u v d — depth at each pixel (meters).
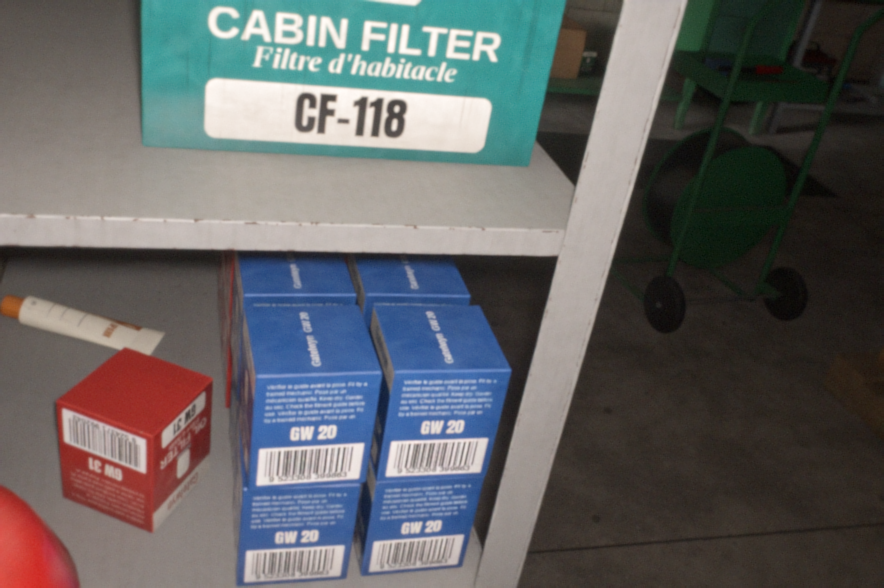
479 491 0.705
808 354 2.866
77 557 0.696
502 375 0.645
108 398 0.705
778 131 4.869
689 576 1.961
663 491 2.189
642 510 2.119
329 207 0.515
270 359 0.610
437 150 0.591
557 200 0.574
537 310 2.836
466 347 0.660
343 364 0.619
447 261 0.769
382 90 0.561
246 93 0.542
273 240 0.494
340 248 0.507
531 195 0.575
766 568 2.019
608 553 1.982
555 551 1.963
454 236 0.521
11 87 0.593
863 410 2.556
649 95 0.499
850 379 2.605
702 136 2.853
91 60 0.660
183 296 1.029
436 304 0.722
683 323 2.911
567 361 0.587
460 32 0.553
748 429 2.465
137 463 0.694
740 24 4.382
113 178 0.503
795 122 5.066
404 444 0.658
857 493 2.300
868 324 3.107
